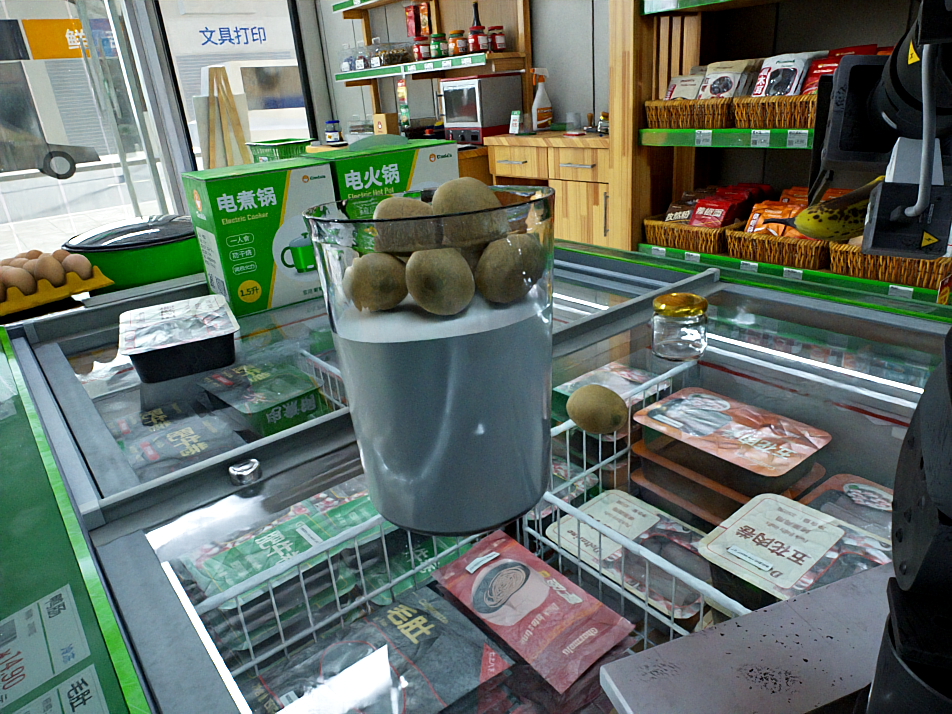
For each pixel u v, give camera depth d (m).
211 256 1.043
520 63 3.057
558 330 0.755
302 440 0.582
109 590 0.453
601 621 0.626
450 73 3.553
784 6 2.166
